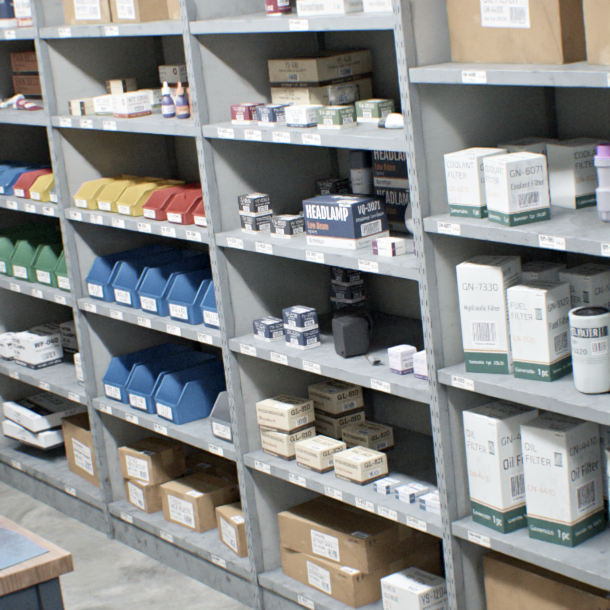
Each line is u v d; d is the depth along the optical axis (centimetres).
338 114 394.2
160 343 546.3
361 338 416.5
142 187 498.0
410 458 439.3
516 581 377.3
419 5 359.4
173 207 470.2
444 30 364.4
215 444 470.9
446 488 382.3
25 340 579.0
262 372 460.1
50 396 613.8
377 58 438.8
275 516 469.5
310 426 451.3
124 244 533.4
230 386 454.9
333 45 453.9
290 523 454.4
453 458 383.1
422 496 400.9
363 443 443.9
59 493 575.2
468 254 377.3
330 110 396.1
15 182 561.8
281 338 443.8
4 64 598.2
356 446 446.8
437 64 361.4
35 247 573.6
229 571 483.1
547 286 355.6
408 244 400.2
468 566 390.6
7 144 603.3
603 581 343.7
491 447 370.1
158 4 461.5
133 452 528.2
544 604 370.9
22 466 596.0
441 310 374.8
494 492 373.0
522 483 373.5
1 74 598.0
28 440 595.8
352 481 424.8
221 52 438.2
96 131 521.9
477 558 392.0
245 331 454.9
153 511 527.7
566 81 319.1
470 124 372.4
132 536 533.3
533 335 355.3
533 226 343.4
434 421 379.9
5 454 608.5
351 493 417.6
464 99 370.4
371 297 466.4
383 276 459.3
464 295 365.5
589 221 342.0
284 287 460.5
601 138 376.2
